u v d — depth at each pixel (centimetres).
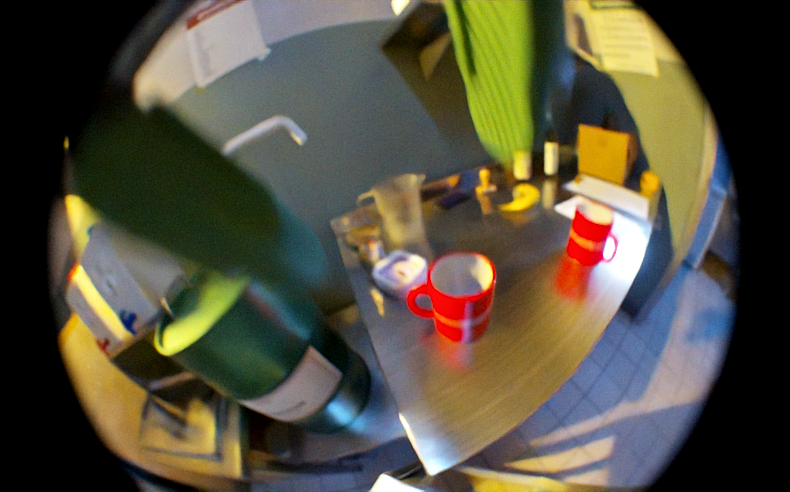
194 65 20.2
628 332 64.4
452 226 48.7
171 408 26.2
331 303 73.7
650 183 36.2
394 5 27.1
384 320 31.3
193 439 20.2
